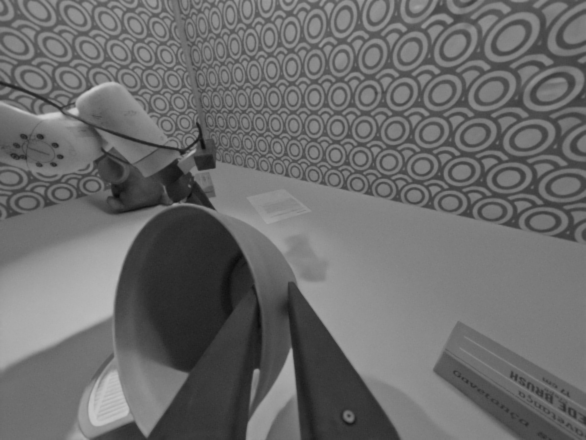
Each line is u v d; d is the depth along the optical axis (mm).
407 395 254
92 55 761
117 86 314
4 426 247
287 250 499
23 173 712
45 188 760
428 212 619
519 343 299
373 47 555
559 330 312
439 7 456
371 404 57
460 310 347
